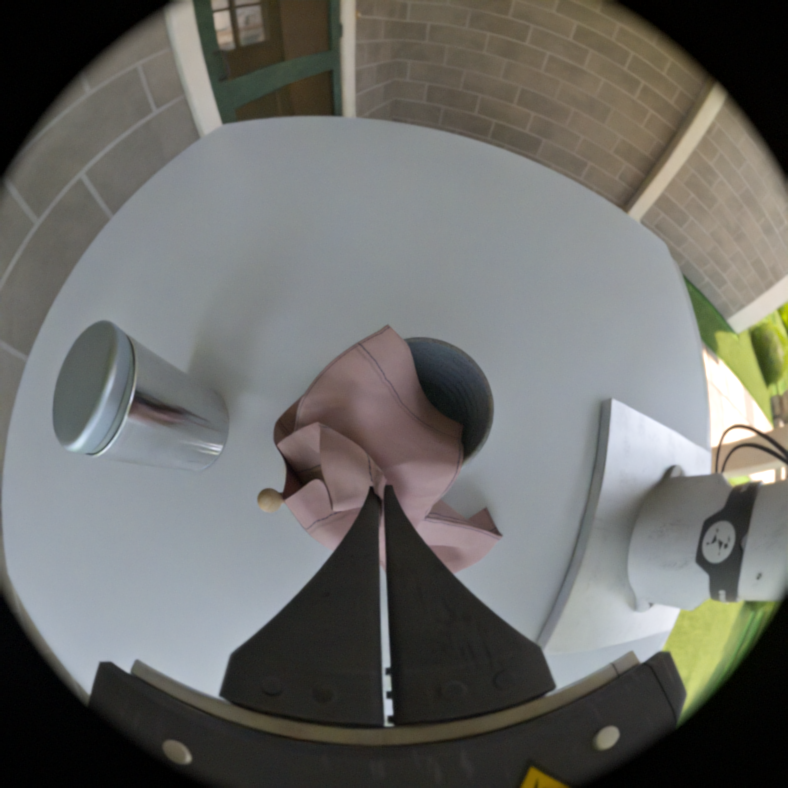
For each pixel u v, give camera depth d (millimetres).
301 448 145
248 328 260
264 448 225
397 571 65
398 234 310
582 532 208
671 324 313
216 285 275
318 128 423
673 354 293
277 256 291
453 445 167
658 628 147
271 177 350
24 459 164
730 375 1323
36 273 202
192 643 149
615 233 371
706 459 224
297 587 189
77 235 283
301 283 279
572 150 1339
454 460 150
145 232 312
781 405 1094
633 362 279
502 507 220
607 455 222
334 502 108
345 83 868
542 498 224
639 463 220
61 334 243
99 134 172
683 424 257
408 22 725
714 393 1226
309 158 371
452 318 275
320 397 154
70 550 147
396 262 294
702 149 546
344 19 463
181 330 255
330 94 890
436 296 283
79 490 180
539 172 410
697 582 96
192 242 299
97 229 336
